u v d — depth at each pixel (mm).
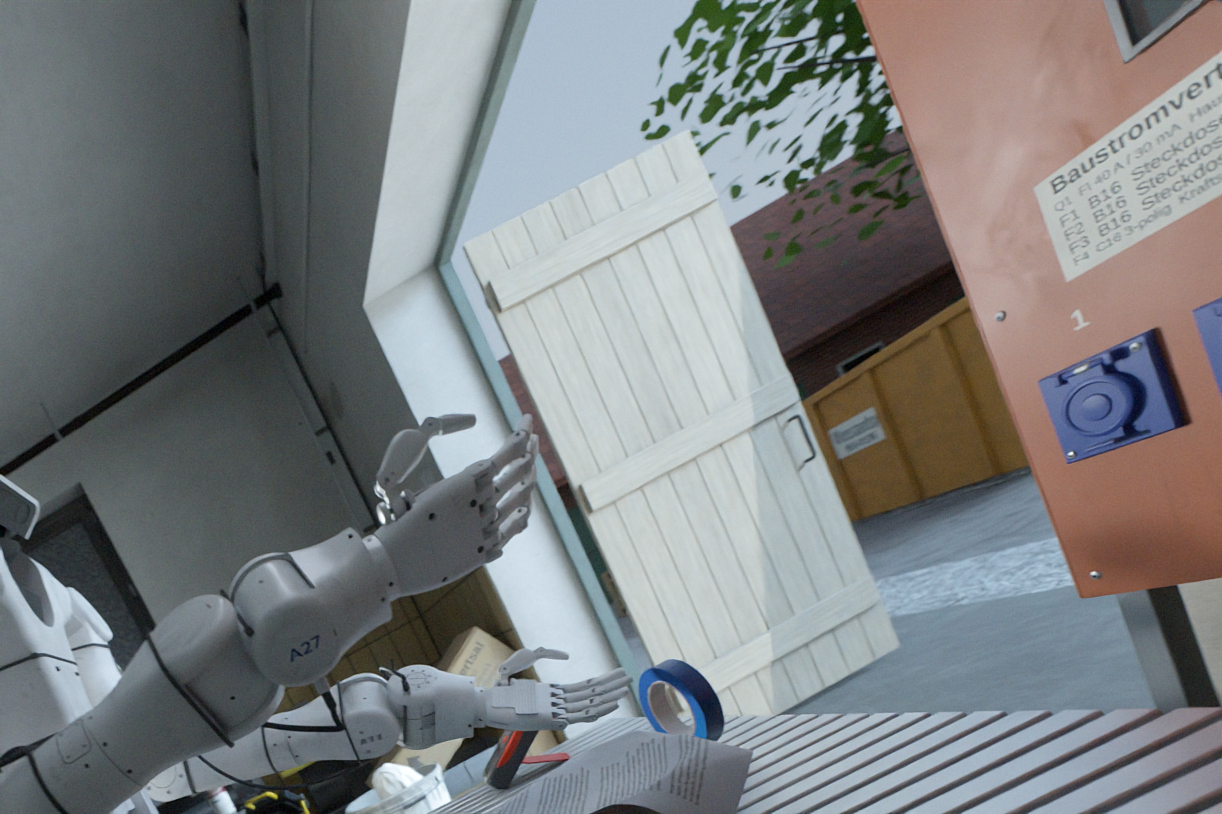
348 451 4022
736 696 2878
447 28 1683
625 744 700
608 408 2739
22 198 2626
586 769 715
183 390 4140
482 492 522
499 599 2859
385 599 524
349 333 3022
